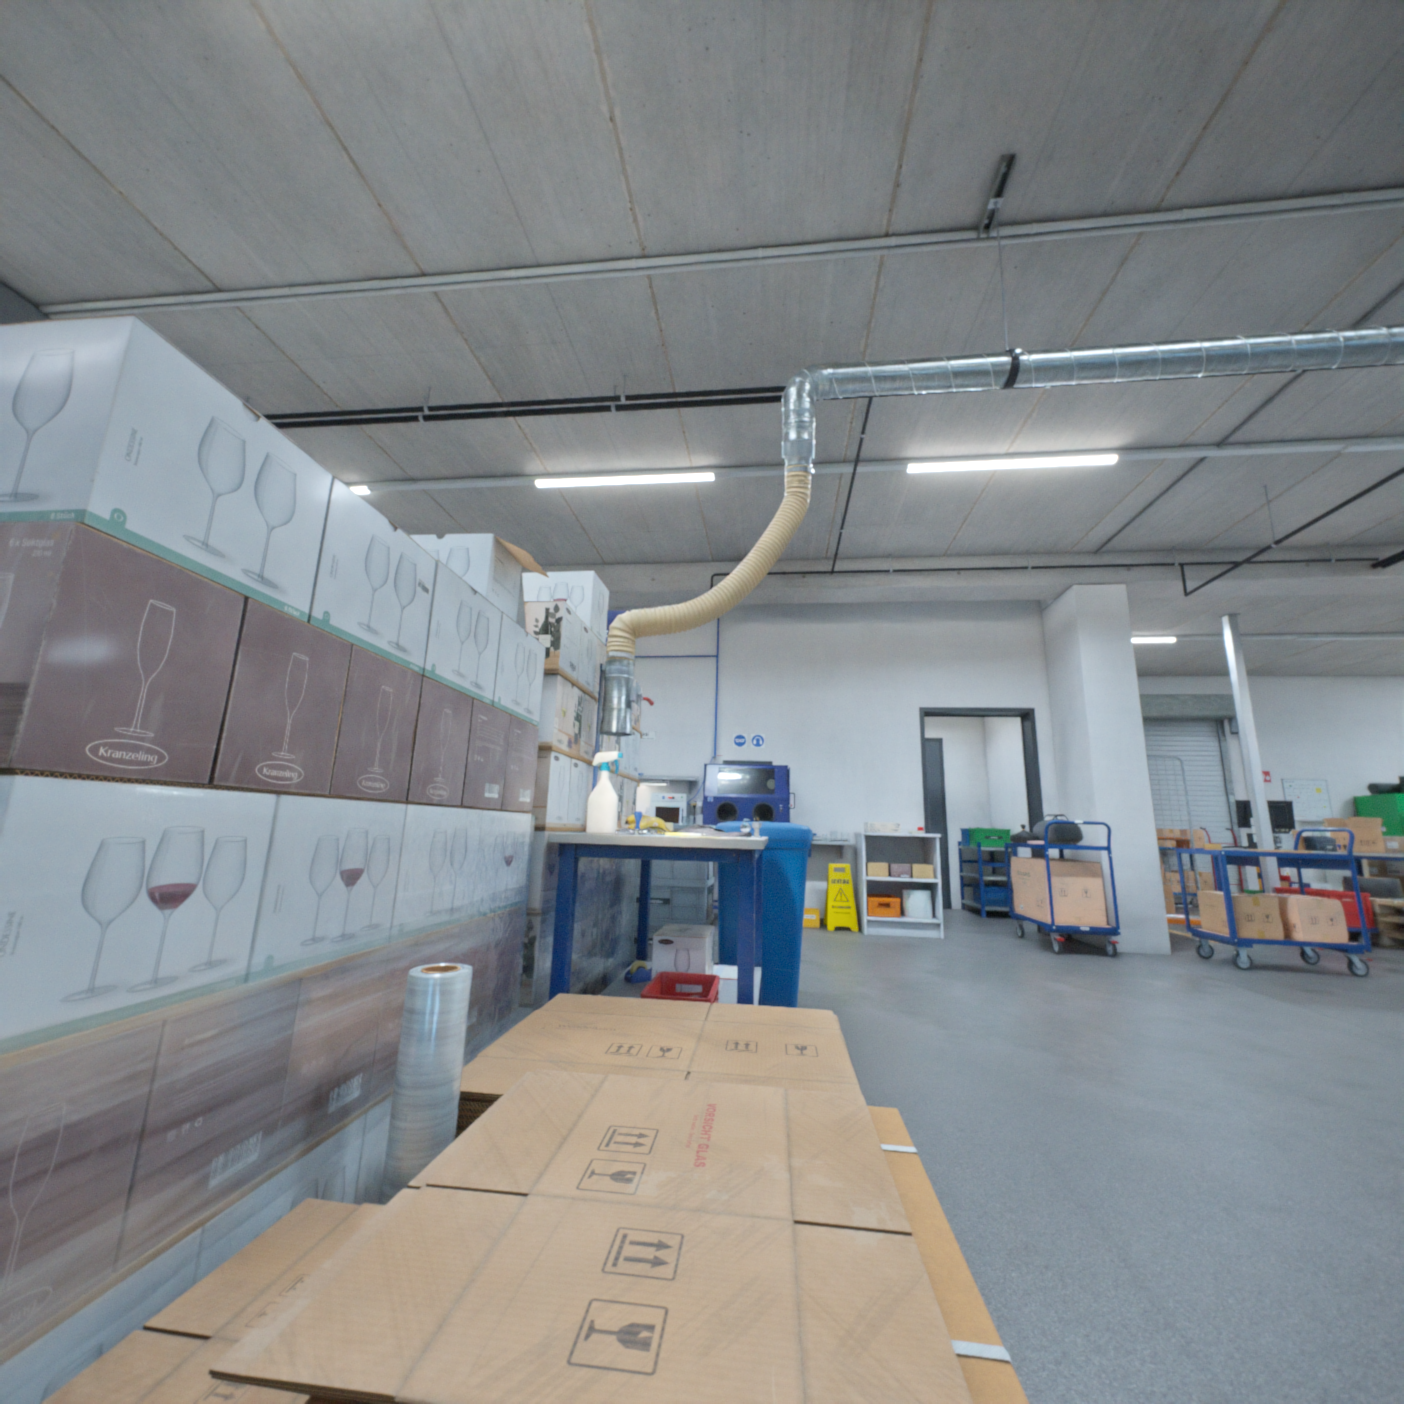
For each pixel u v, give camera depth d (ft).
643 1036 4.152
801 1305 1.621
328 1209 2.624
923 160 8.067
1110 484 15.186
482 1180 2.139
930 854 18.893
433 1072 2.913
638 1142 2.422
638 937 8.880
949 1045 8.565
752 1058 3.814
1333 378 11.620
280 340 11.416
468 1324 1.529
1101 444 13.677
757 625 21.965
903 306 10.265
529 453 14.594
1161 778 31.062
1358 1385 3.384
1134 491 15.463
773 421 13.201
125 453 2.083
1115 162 8.042
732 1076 3.521
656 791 21.144
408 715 3.669
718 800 18.647
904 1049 8.343
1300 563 17.966
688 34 6.877
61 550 1.911
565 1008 4.738
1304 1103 7.057
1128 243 9.107
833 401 12.543
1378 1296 4.059
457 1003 3.026
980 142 7.847
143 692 2.138
